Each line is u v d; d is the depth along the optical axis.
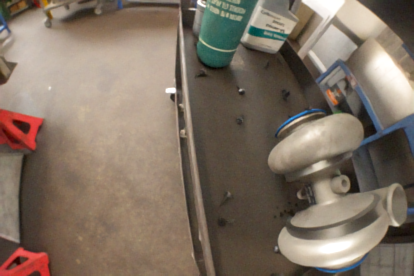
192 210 0.563
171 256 0.549
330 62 1.562
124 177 0.665
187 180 0.615
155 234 0.583
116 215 0.573
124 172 0.676
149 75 0.982
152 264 0.507
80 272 0.365
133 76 0.948
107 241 0.499
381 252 0.418
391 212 0.090
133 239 0.543
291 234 0.175
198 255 0.466
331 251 0.100
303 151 0.170
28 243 0.296
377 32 0.643
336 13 0.583
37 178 0.489
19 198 0.381
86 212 0.529
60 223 0.447
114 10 1.364
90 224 0.509
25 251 0.249
